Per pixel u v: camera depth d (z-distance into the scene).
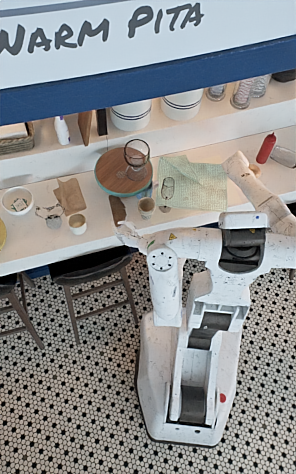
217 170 2.086
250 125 2.138
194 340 1.933
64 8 0.643
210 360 1.992
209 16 0.729
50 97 0.760
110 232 1.905
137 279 2.778
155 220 1.943
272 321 2.678
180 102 1.847
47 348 2.548
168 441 2.258
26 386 2.447
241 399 2.454
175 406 1.991
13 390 2.436
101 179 1.854
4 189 1.996
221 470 2.290
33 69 0.715
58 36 0.677
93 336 2.589
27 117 0.785
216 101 2.015
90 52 0.718
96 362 2.518
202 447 2.274
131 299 2.419
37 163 1.909
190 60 0.784
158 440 2.259
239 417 2.410
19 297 2.693
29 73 0.720
